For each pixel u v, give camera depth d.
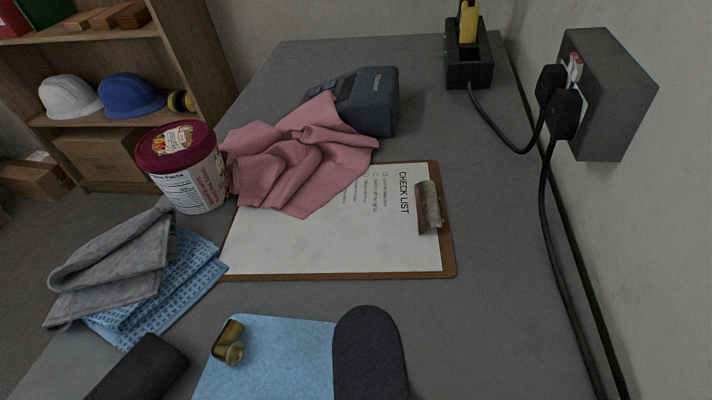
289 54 0.982
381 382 0.350
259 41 1.442
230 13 1.381
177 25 1.215
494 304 0.401
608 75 0.340
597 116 0.344
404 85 0.786
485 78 0.719
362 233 0.490
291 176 0.561
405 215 0.505
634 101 0.329
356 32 1.357
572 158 0.498
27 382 0.395
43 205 1.847
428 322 0.394
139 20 1.188
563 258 0.433
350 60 0.910
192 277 0.462
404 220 0.499
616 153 0.370
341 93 0.656
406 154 0.611
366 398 0.341
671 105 0.301
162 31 1.154
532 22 0.715
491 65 0.699
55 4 1.354
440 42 0.930
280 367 0.374
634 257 0.345
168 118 1.458
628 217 0.358
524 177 0.540
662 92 0.313
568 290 0.403
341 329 0.394
